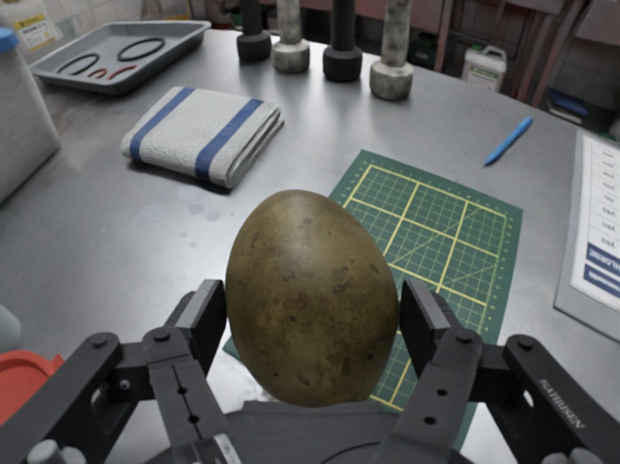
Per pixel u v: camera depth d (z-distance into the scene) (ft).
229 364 0.760
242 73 1.596
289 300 0.370
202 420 0.197
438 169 1.135
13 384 0.545
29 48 4.856
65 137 1.374
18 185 1.165
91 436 0.228
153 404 0.696
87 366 0.255
